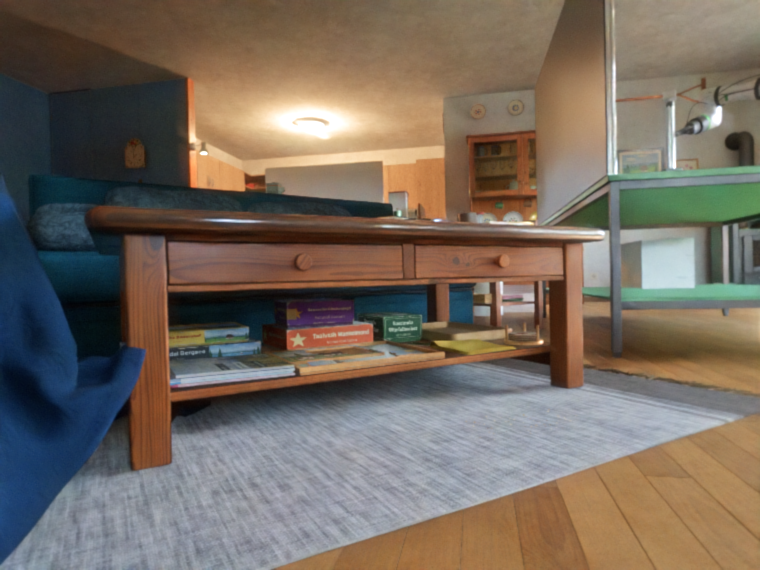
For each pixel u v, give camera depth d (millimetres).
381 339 1539
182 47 4539
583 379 1472
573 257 1355
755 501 680
